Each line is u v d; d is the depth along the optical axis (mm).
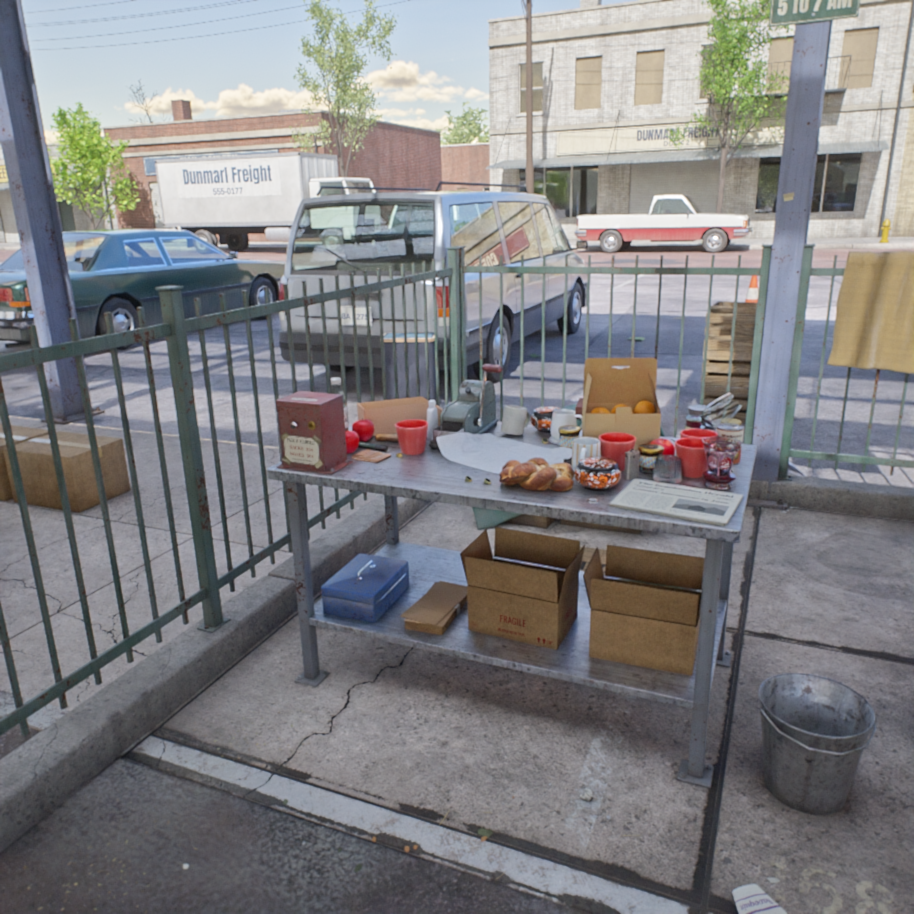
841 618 2985
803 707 2199
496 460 2444
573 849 1948
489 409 2779
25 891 1873
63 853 1980
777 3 3469
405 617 2512
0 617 2009
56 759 2130
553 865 1905
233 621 2813
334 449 2395
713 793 2123
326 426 2340
